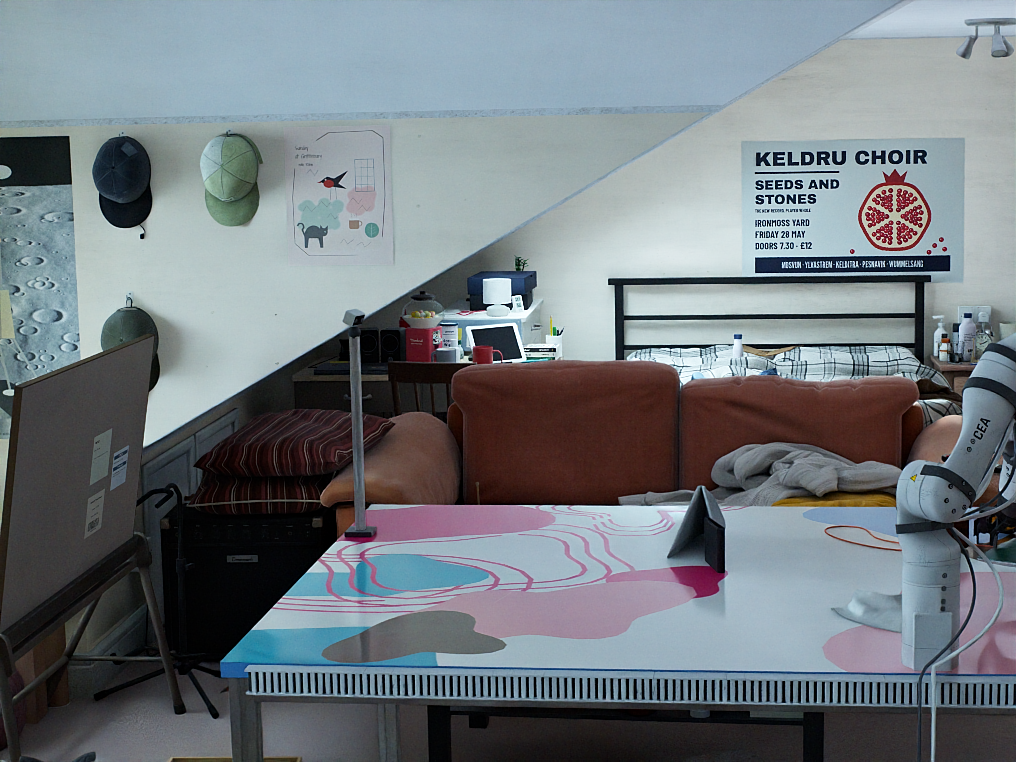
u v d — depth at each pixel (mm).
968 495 3005
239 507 5993
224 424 7339
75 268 5606
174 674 5589
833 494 5801
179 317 5594
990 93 8579
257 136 5493
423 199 5465
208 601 6093
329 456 5862
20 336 5654
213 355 5598
